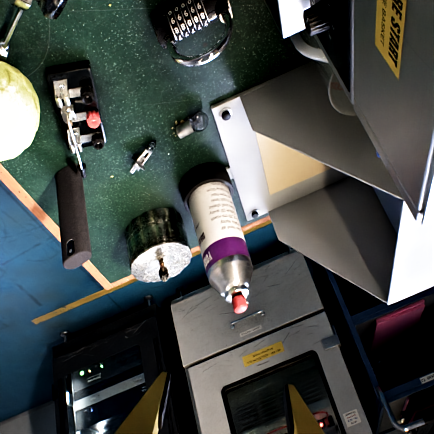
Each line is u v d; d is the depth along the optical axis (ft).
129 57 1.764
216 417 7.002
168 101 1.967
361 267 2.442
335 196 2.668
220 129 2.142
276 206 2.717
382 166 1.707
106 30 1.660
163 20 1.614
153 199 2.395
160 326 7.944
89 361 7.811
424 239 1.897
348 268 2.457
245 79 1.999
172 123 2.061
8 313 7.538
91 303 8.031
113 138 2.028
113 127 1.984
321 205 2.664
